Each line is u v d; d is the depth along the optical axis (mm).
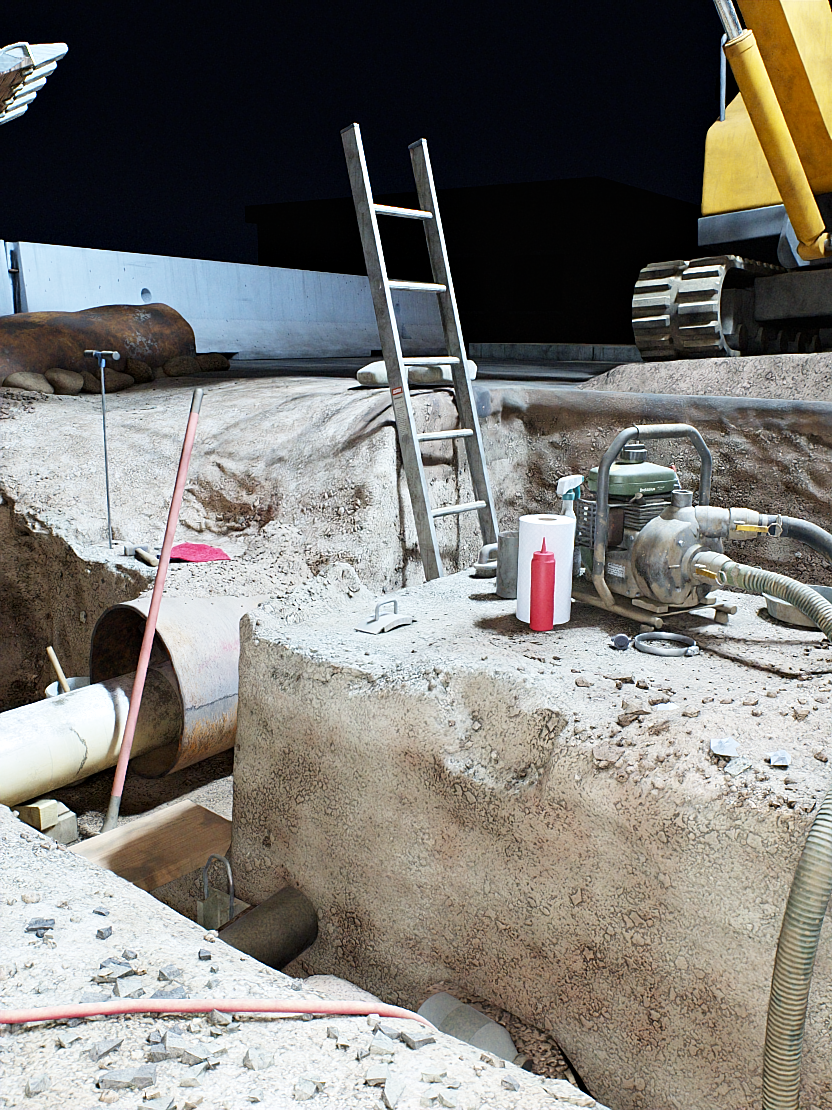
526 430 4805
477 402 4455
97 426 4804
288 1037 856
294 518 4129
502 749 1803
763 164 4904
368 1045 844
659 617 2374
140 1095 779
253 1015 886
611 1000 1632
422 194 4284
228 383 5540
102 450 4594
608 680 1865
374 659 2041
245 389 5183
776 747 1562
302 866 2085
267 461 4370
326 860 2037
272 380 5417
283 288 9376
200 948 980
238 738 2221
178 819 2404
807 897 1320
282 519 4167
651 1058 1587
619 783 1564
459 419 4330
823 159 4310
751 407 4150
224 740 3557
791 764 1527
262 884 2180
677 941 1547
